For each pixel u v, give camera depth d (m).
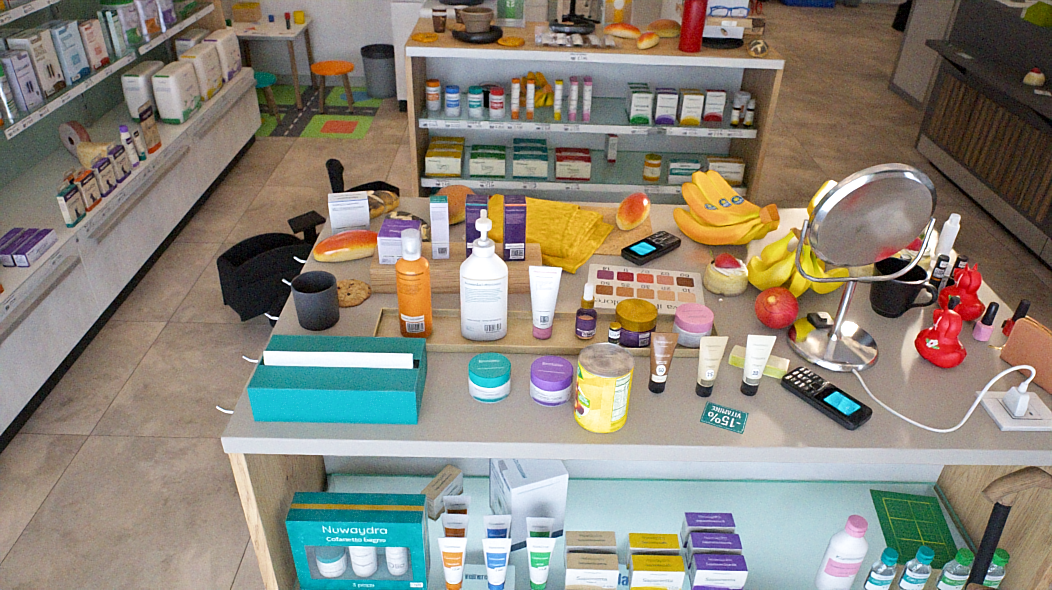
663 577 1.255
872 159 4.346
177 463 2.153
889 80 5.742
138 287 2.918
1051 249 3.190
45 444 2.193
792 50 6.385
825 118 4.923
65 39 2.576
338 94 4.948
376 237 1.404
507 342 1.196
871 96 5.374
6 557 1.860
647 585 1.266
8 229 2.420
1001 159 3.537
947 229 1.463
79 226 2.454
